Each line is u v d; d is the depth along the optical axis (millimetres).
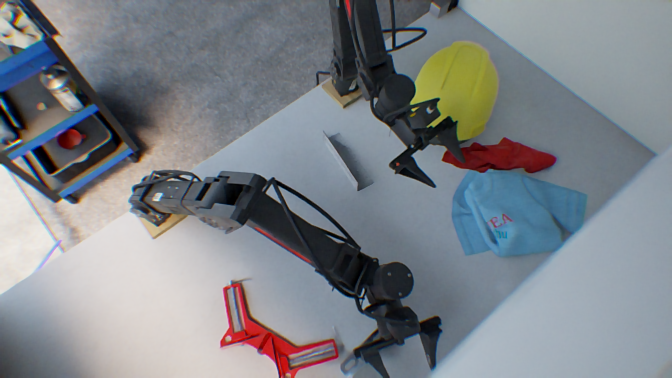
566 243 136
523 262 1006
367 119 1177
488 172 1062
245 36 2491
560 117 1174
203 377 909
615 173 1101
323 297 976
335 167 1116
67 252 1026
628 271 125
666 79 994
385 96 857
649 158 1118
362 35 892
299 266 1007
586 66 1128
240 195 759
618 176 1098
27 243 1977
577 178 1096
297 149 1139
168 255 1021
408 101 855
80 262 1016
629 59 1032
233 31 2508
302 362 919
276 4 2595
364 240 1032
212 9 2582
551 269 126
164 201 851
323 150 1137
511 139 1146
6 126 1661
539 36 1184
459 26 1315
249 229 1046
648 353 116
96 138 2066
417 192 1084
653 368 115
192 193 802
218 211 720
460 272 998
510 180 1063
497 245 996
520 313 121
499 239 988
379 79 927
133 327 953
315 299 974
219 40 2480
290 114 1186
